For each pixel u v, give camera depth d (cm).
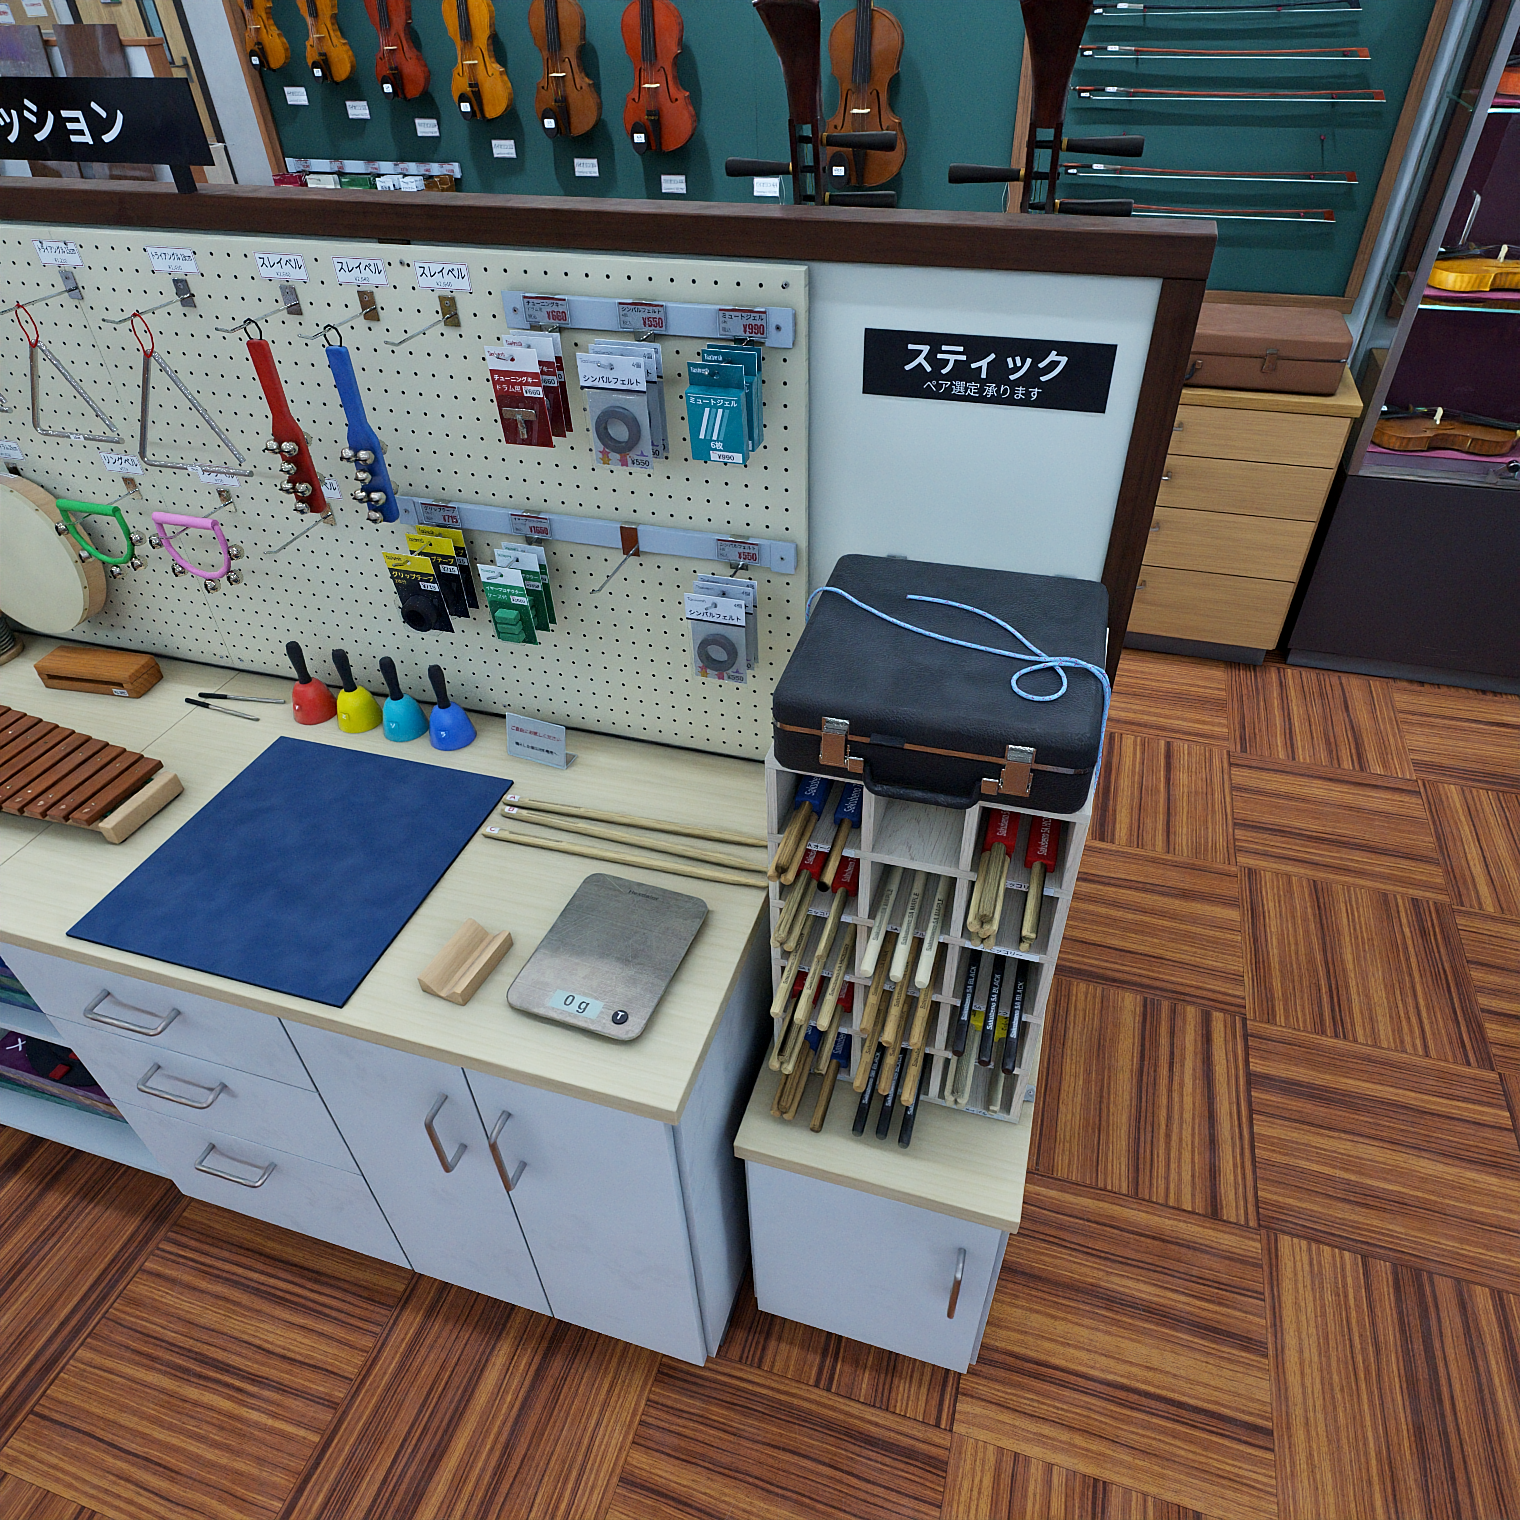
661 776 147.8
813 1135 127.3
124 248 127.0
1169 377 102.4
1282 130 254.2
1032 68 97.6
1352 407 247.2
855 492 120.7
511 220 111.9
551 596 135.4
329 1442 151.8
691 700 145.2
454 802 143.6
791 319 106.8
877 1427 151.6
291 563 151.9
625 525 128.9
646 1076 109.1
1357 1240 171.1
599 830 137.2
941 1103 129.9
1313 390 250.7
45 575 159.0
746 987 130.0
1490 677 287.6
